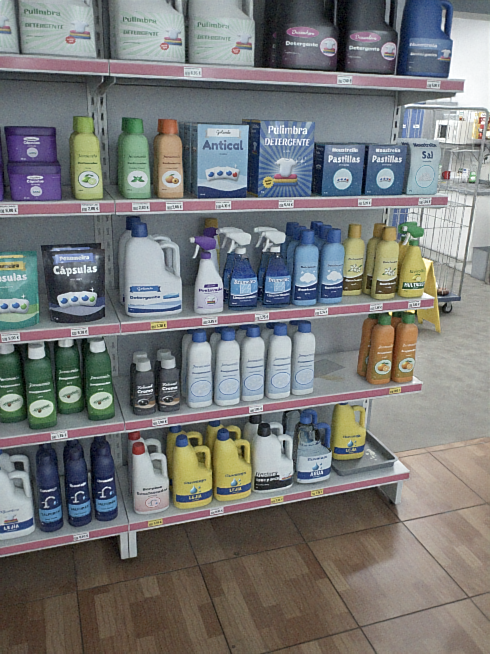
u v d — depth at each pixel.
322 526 2.563
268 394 2.271
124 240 2.038
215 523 2.559
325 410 2.826
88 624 2.043
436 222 7.088
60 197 1.802
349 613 2.123
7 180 2.062
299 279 2.145
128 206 1.846
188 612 2.105
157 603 2.138
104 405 2.059
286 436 2.399
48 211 1.775
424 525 2.590
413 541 2.491
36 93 2.004
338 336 2.713
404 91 2.383
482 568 2.355
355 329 2.731
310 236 2.105
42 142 1.835
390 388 2.417
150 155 2.189
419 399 3.730
